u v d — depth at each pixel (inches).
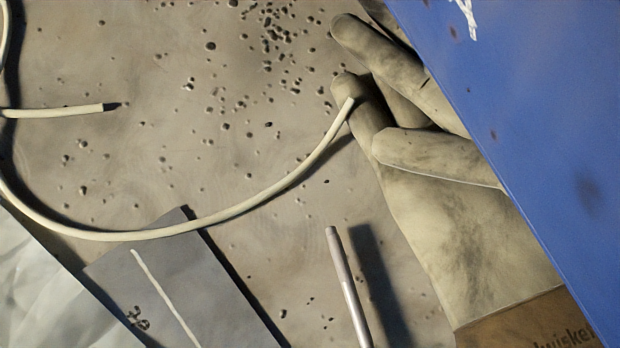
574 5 10.74
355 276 20.30
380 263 20.44
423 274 20.36
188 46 22.54
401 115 21.23
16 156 21.24
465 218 20.01
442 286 19.55
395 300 20.11
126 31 22.67
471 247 19.75
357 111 21.19
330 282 20.23
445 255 19.75
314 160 21.18
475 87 14.49
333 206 20.95
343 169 21.33
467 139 20.07
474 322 19.19
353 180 21.23
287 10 23.04
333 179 21.22
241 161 21.34
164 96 21.97
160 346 19.44
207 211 20.82
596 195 12.25
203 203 20.90
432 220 20.03
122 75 22.17
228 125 21.71
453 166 19.77
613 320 13.46
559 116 12.30
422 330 19.85
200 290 19.96
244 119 21.78
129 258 20.20
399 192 20.36
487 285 19.45
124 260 20.18
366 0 21.98
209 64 22.36
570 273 14.18
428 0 14.71
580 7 10.63
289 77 22.27
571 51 11.26
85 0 23.01
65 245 20.40
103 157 21.29
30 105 21.78
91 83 22.06
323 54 22.55
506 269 19.58
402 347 19.69
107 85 22.05
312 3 23.14
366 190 21.13
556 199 13.51
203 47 22.54
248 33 22.74
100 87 22.02
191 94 22.01
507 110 13.76
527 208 14.66
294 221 20.78
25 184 20.96
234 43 22.61
